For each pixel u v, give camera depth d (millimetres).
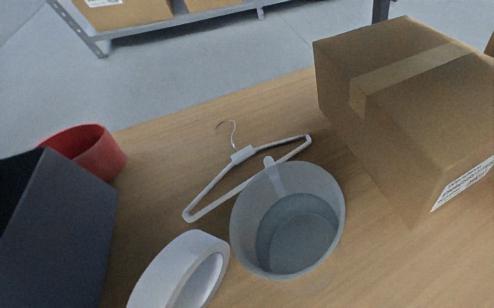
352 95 411
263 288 353
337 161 511
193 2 1378
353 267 369
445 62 426
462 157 281
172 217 434
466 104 346
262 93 685
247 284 358
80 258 345
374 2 742
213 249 324
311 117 609
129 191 475
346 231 407
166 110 962
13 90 1089
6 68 1223
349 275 361
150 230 419
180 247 308
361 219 421
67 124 922
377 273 362
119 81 1119
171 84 1090
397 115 335
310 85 705
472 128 313
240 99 669
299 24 1512
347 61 439
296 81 721
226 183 480
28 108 997
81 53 1321
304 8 1705
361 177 481
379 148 395
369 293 345
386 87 380
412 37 498
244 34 1436
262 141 557
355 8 1675
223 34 1446
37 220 311
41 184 333
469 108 340
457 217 418
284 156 511
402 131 315
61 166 371
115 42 1409
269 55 1248
